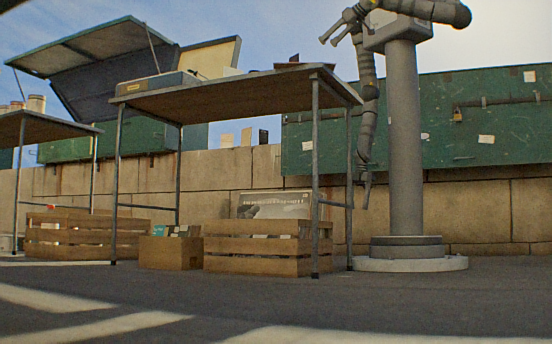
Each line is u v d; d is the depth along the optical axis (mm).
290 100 1931
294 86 1746
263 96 1877
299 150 3424
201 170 4034
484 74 2912
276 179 3711
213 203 3940
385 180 3336
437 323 696
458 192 3103
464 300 937
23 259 1880
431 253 1842
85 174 4683
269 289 1192
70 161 4778
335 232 3451
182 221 4059
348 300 988
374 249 1936
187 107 2040
